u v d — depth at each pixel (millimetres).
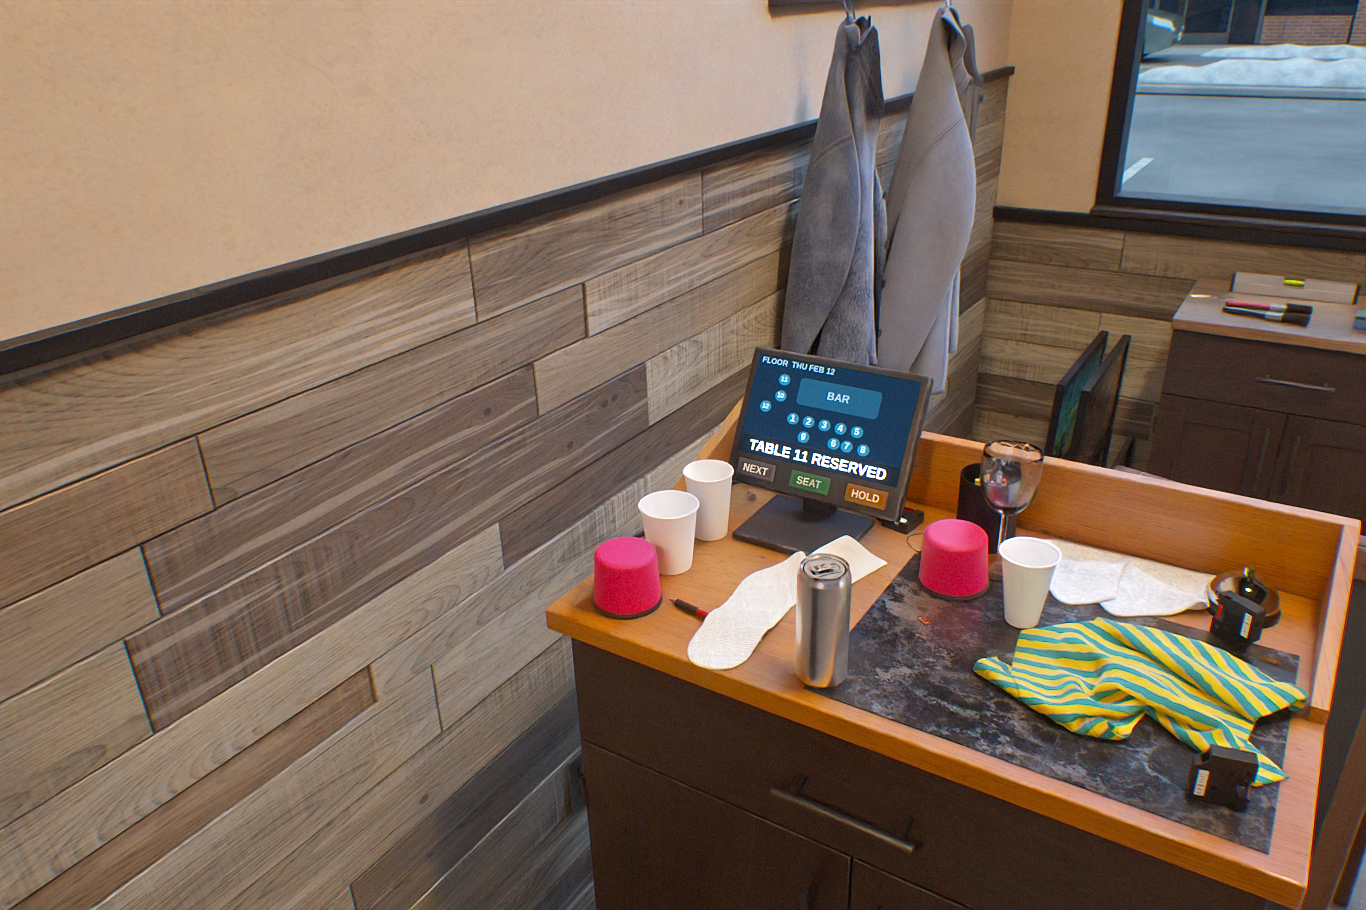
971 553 1243
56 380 905
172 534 1033
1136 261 3039
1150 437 3212
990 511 1341
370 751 1339
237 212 1030
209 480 1057
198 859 1142
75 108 881
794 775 1178
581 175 1476
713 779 1258
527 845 1703
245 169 1028
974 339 3324
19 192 858
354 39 1104
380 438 1243
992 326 3351
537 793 1696
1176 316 2626
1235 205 2882
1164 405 2724
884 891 1170
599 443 1633
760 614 1248
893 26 2291
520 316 1414
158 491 1009
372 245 1153
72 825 1004
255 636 1142
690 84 1662
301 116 1069
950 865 1100
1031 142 3082
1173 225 2930
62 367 907
